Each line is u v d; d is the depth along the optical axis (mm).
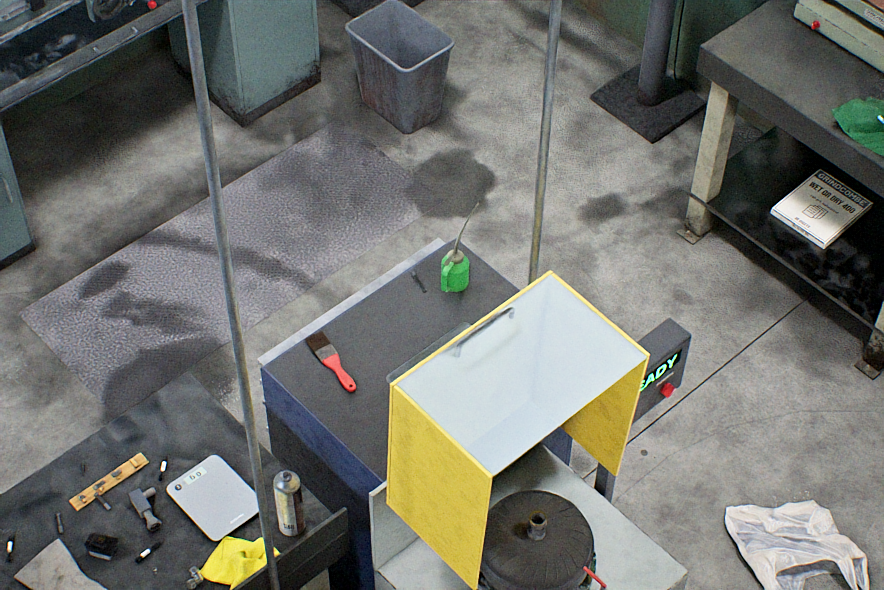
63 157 6017
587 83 6311
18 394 5287
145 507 3972
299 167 5977
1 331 5462
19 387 5306
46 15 5205
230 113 6143
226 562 3890
